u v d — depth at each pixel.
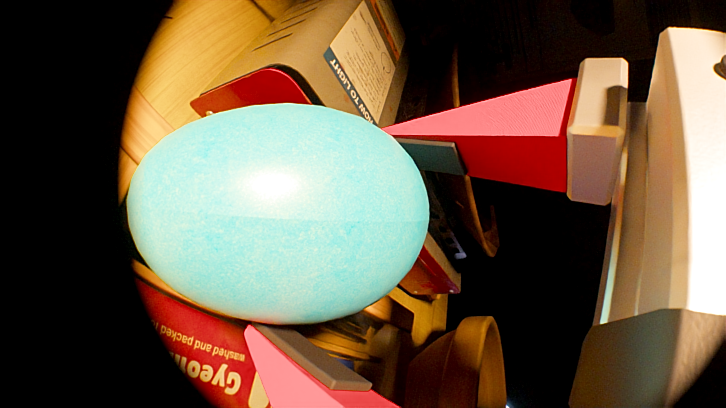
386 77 0.226
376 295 0.067
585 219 1.361
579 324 1.065
